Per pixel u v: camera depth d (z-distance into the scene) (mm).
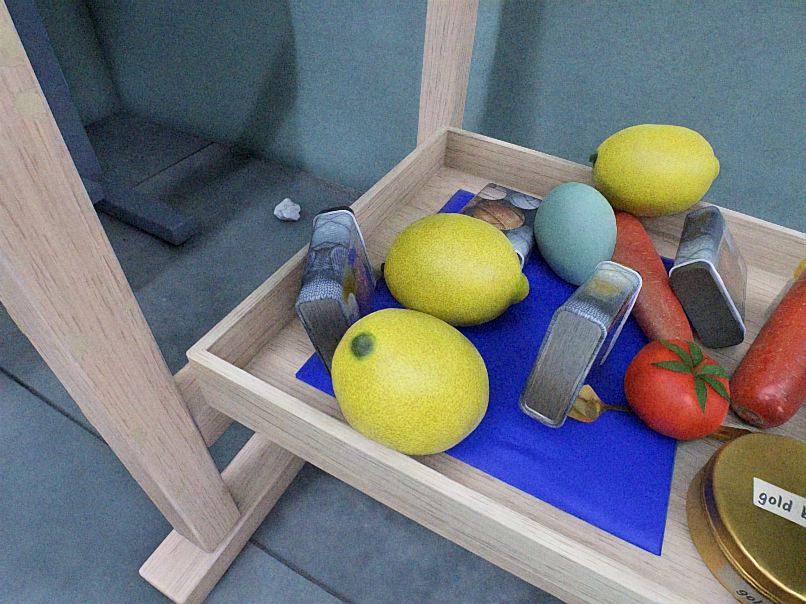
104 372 231
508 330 342
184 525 355
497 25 596
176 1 803
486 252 296
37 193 172
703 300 325
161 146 952
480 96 663
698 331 340
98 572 418
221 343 278
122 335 233
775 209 573
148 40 890
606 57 561
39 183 172
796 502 232
